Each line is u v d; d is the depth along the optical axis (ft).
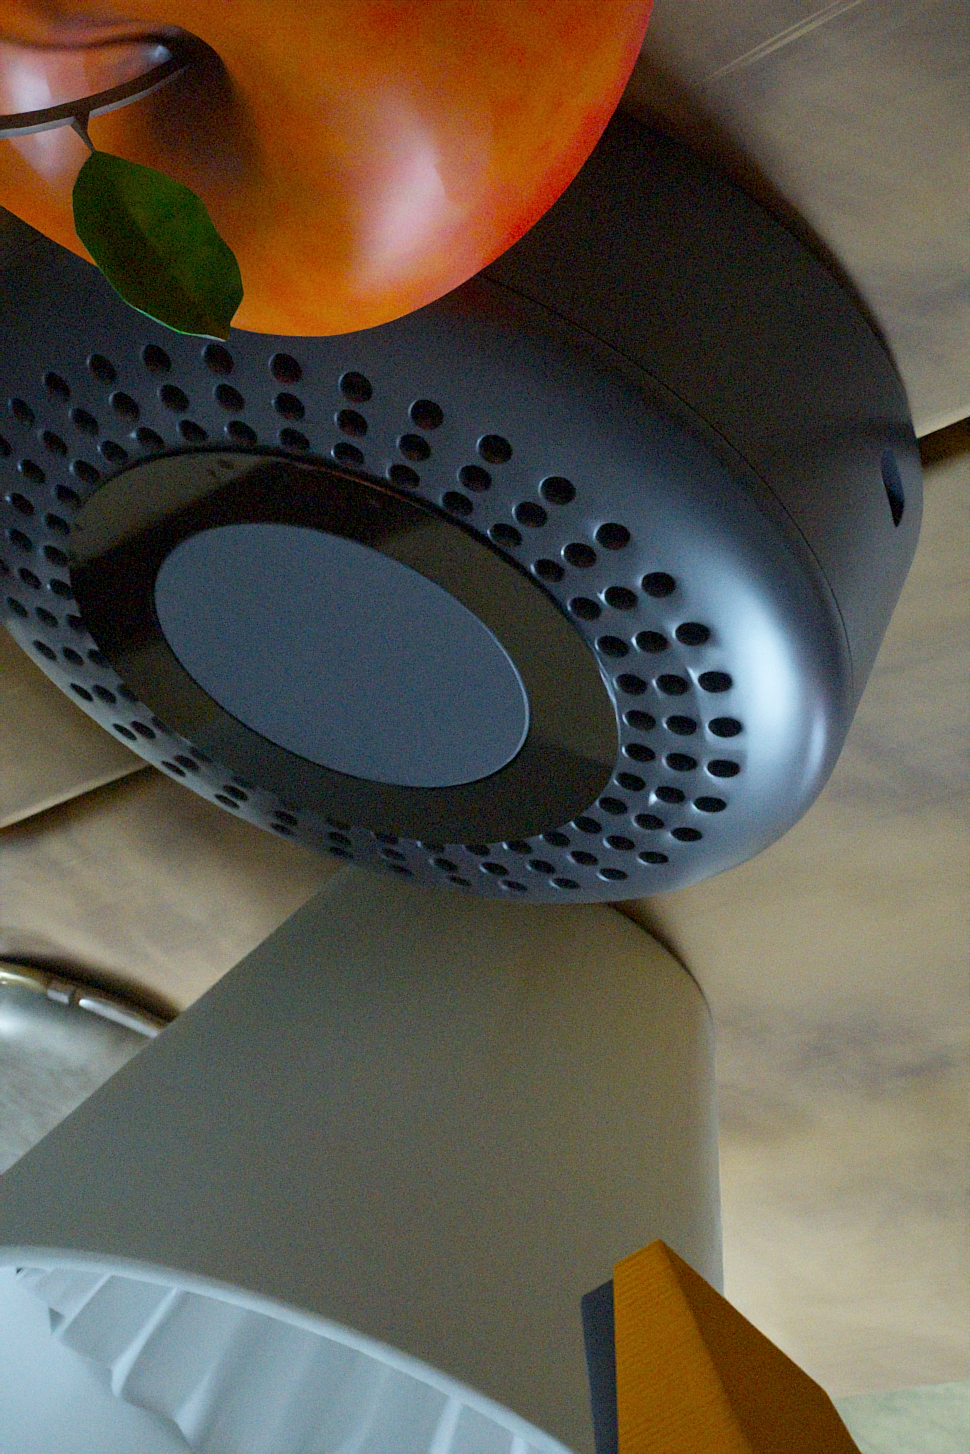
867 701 1.201
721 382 0.982
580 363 0.958
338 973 1.310
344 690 1.085
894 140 0.984
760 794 1.068
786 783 1.065
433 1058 1.266
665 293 0.980
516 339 0.956
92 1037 1.569
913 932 1.305
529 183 0.831
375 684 1.076
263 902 1.469
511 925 1.335
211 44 0.797
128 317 0.994
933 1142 1.424
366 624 1.051
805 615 1.007
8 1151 1.678
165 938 1.527
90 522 1.062
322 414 0.984
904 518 1.069
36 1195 1.234
